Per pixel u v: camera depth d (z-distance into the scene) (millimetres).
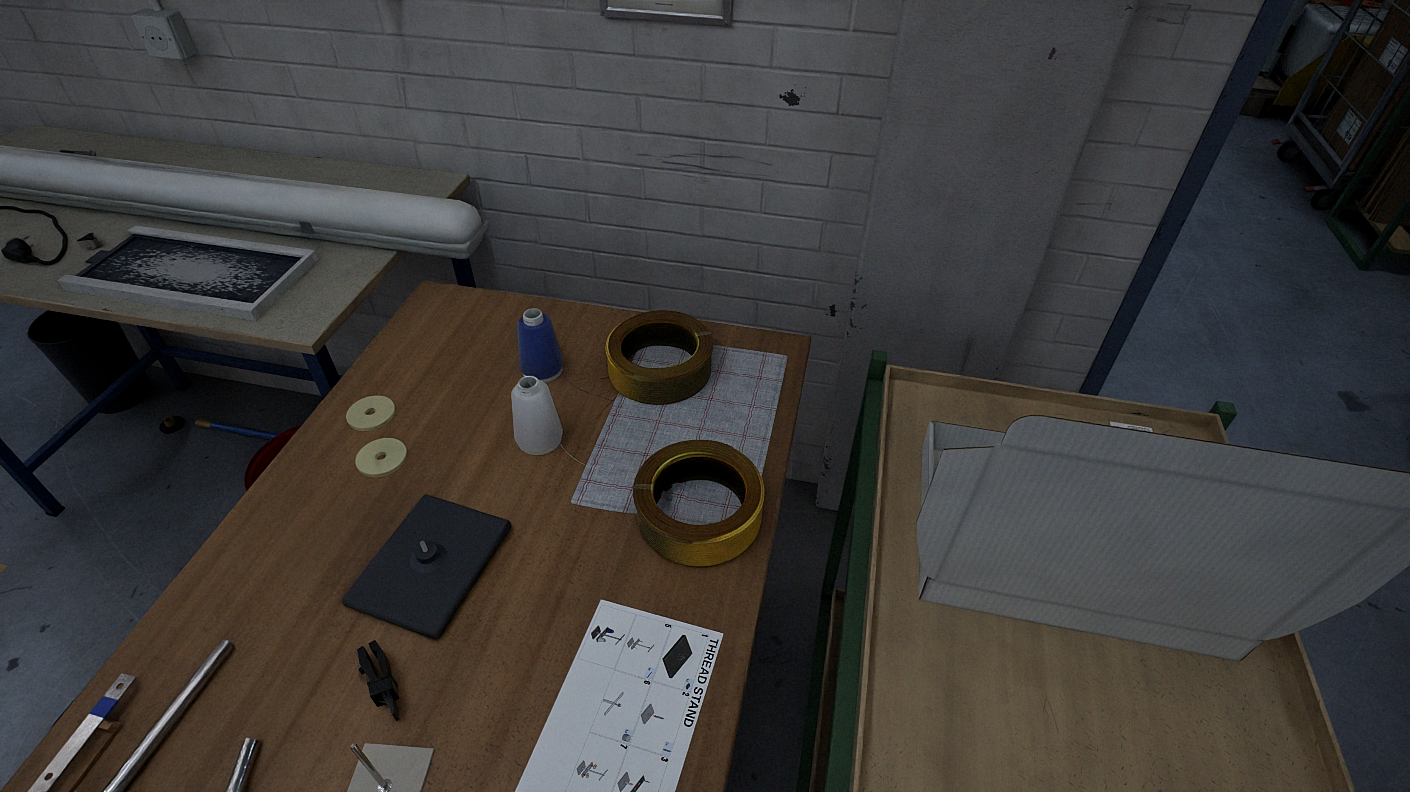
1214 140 1291
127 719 789
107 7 1606
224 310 1289
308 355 1312
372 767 704
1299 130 3435
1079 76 1196
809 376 1870
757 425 1099
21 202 1580
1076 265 1512
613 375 1137
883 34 1303
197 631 863
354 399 1138
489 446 1071
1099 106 1302
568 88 1500
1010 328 1541
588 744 774
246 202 1437
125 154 1736
